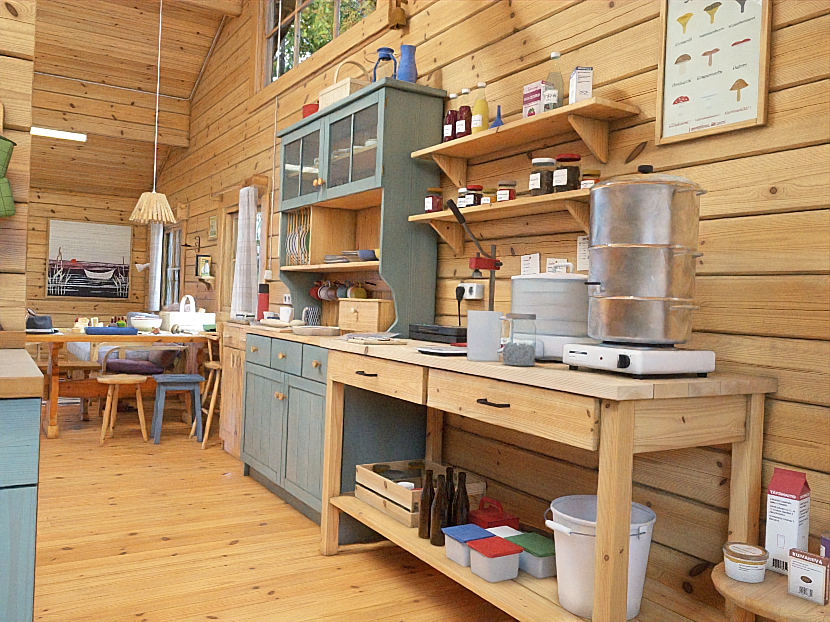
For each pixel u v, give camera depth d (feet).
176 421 18.812
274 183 16.893
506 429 9.210
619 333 5.786
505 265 9.334
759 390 5.965
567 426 5.538
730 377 6.080
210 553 9.345
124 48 21.375
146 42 21.289
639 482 7.354
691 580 6.775
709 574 6.611
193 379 16.230
